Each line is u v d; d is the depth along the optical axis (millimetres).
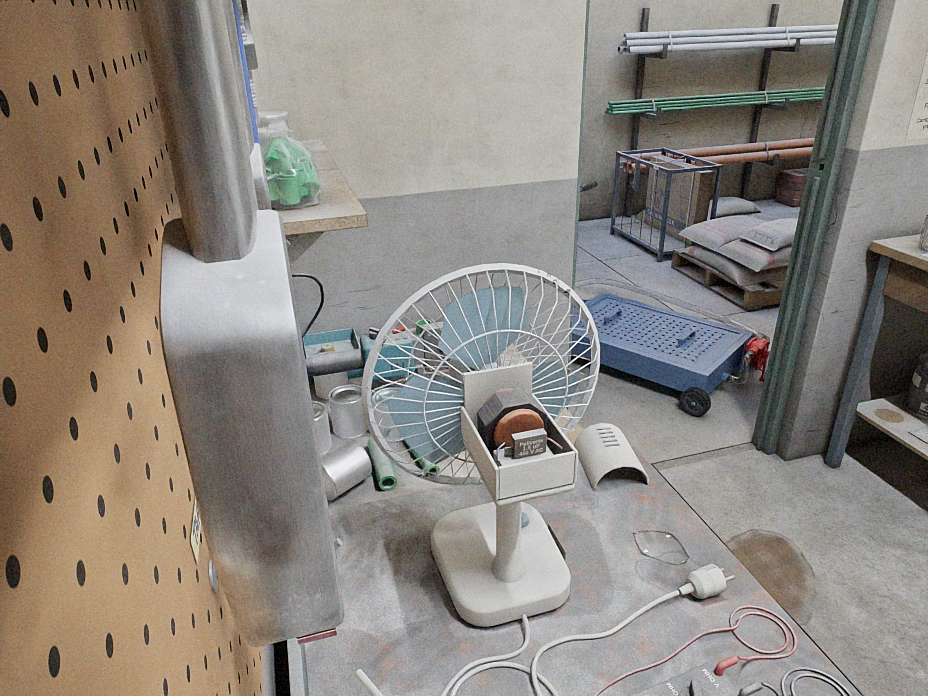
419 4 1450
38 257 162
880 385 2442
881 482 2355
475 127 1601
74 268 189
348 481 1113
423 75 1516
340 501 1124
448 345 768
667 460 2510
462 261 1744
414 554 927
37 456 143
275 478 73
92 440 181
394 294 1729
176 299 68
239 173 72
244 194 73
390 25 1451
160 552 234
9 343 138
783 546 2088
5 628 118
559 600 823
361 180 1578
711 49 4740
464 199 1672
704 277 4144
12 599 123
